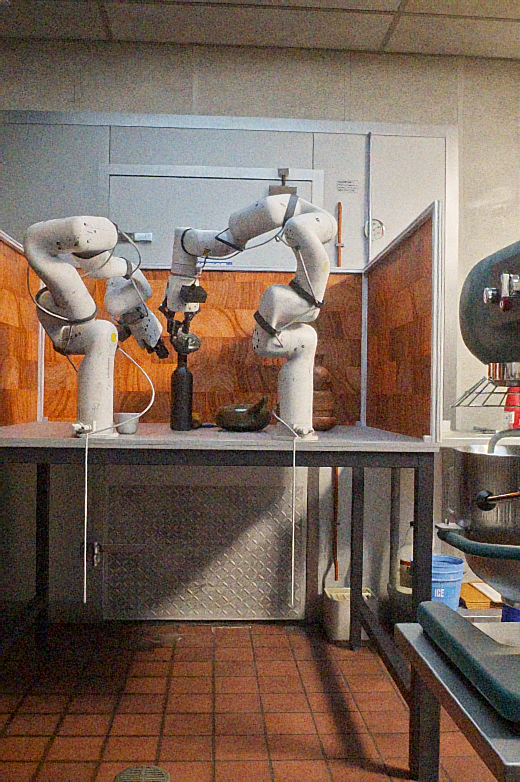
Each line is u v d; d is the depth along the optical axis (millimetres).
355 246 3387
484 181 3424
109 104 3326
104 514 3316
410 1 2936
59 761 2048
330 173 3382
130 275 2040
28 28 3198
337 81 3386
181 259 2162
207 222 3349
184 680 2663
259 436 2154
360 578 2996
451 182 3410
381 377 2734
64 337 1992
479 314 1303
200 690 2575
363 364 3033
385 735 2244
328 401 2504
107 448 1945
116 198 3326
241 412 2386
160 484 3331
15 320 2661
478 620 2817
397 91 3402
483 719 1074
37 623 2947
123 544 3301
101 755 2089
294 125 3369
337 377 3049
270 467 3360
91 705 2430
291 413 1982
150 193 3335
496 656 1169
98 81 3323
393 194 3399
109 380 1988
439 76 3414
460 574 2882
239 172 3355
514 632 1481
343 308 3051
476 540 1292
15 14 3076
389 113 3400
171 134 3341
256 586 3352
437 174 3411
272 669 2786
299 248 1853
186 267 2168
